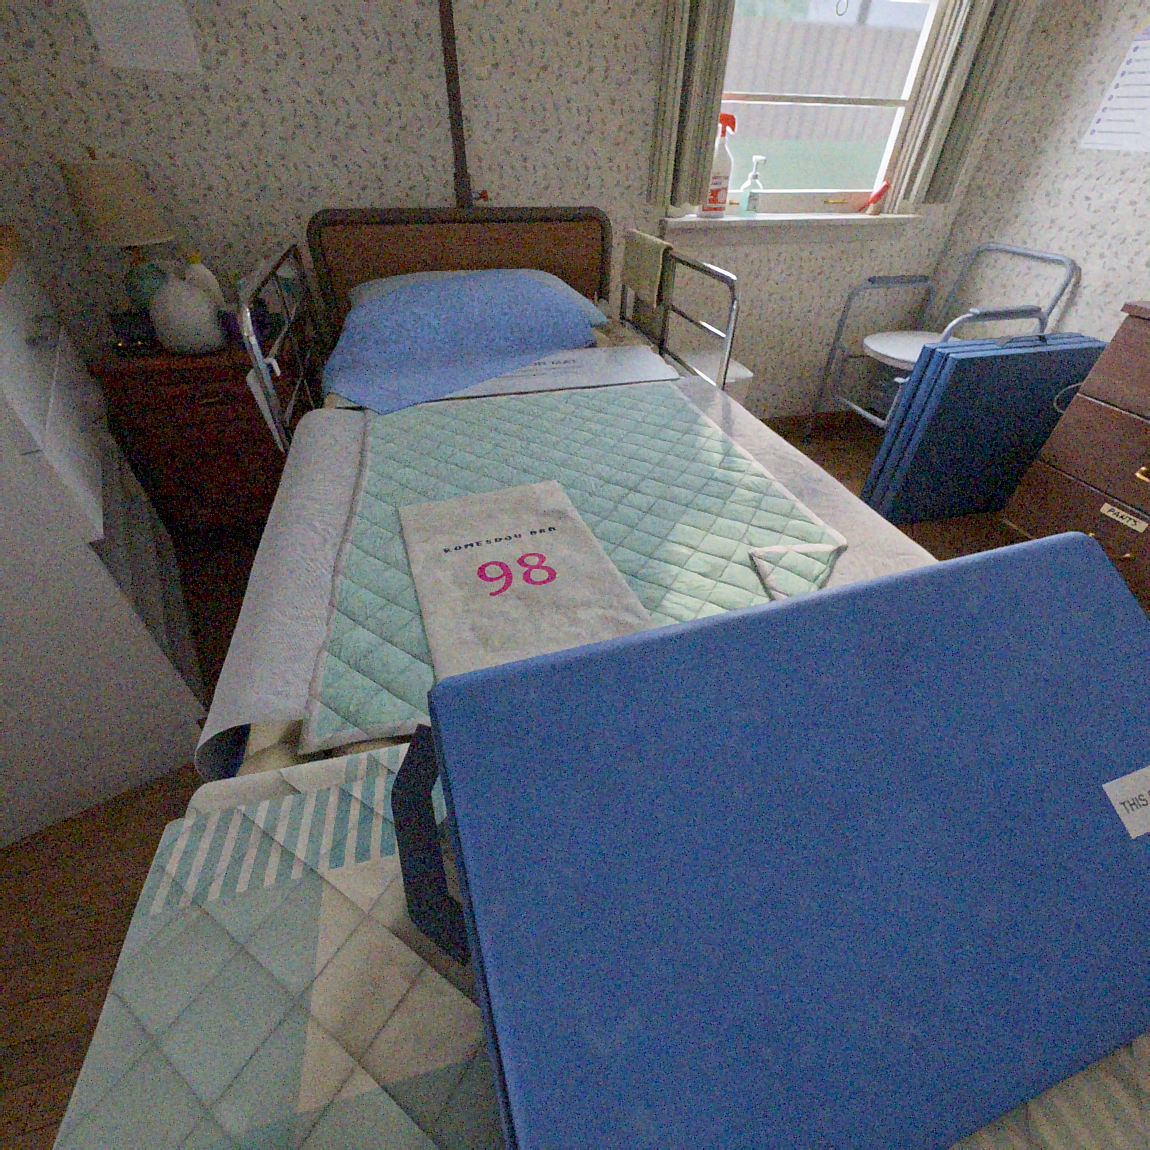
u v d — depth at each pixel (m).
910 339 2.049
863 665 0.322
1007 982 0.268
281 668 0.535
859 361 2.421
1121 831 0.309
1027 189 1.856
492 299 1.318
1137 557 1.343
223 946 0.302
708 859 0.267
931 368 1.627
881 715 0.312
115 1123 0.249
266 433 1.563
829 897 0.269
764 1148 0.227
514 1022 0.229
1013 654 0.343
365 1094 0.256
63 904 0.964
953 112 1.788
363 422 1.015
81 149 1.389
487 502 0.797
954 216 2.112
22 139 1.352
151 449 1.509
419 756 0.302
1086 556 0.386
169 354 1.425
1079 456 1.431
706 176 1.705
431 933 0.285
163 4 1.275
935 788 0.300
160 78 1.348
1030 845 0.297
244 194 1.526
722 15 1.483
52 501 0.794
